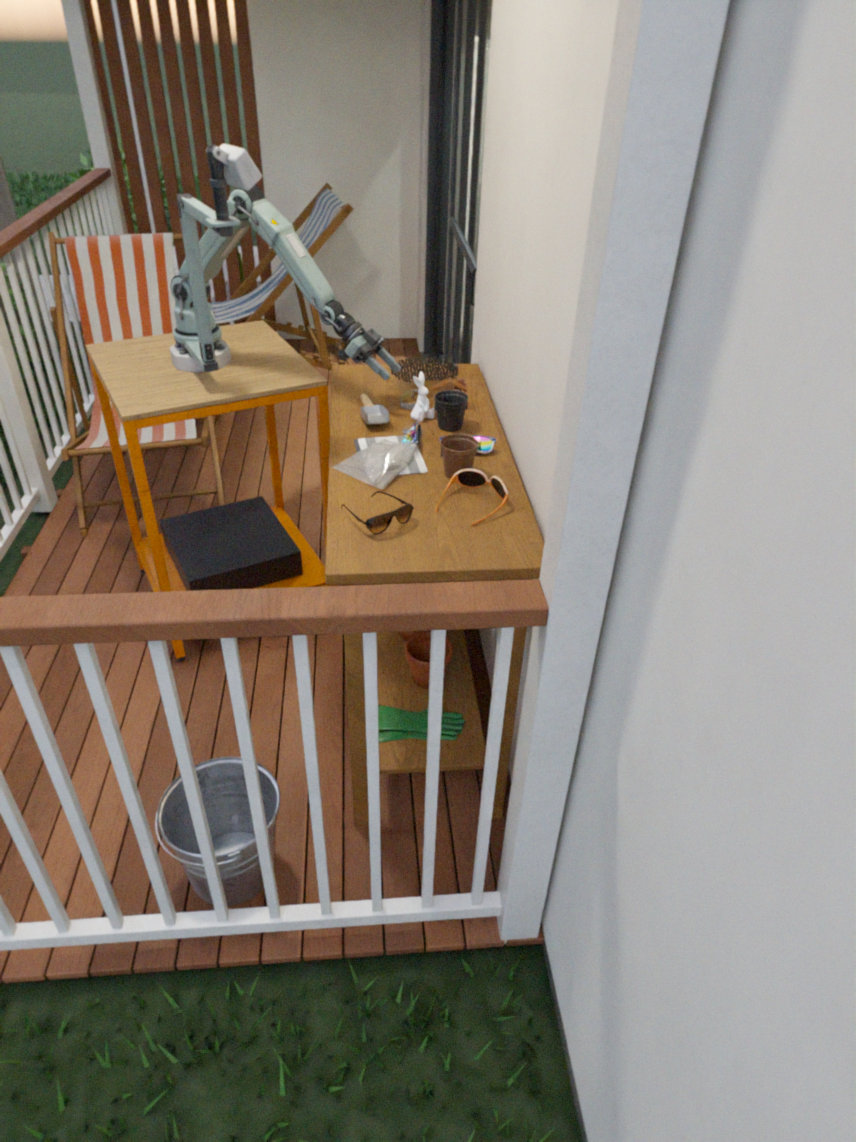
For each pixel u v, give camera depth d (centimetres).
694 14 78.1
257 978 173.2
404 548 160.7
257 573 261.1
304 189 451.0
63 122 1347.7
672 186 87.5
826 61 64.9
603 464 108.1
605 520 113.8
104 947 178.4
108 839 201.2
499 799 204.6
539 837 159.1
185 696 243.0
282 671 253.1
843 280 63.6
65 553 303.4
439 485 182.1
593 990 143.0
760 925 80.5
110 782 215.8
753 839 81.5
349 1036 168.5
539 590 127.2
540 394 169.9
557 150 149.8
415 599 124.5
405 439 195.9
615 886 128.2
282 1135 153.5
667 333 99.8
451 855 199.9
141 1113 155.9
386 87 424.7
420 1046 166.0
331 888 191.6
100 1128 151.9
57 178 928.6
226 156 160.2
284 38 407.8
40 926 171.7
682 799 99.6
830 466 66.1
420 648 219.7
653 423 105.4
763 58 74.7
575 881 153.3
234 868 176.0
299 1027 168.6
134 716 235.7
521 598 125.4
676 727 100.8
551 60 152.1
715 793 90.1
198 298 200.4
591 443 106.0
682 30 78.8
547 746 142.5
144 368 229.3
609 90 87.8
